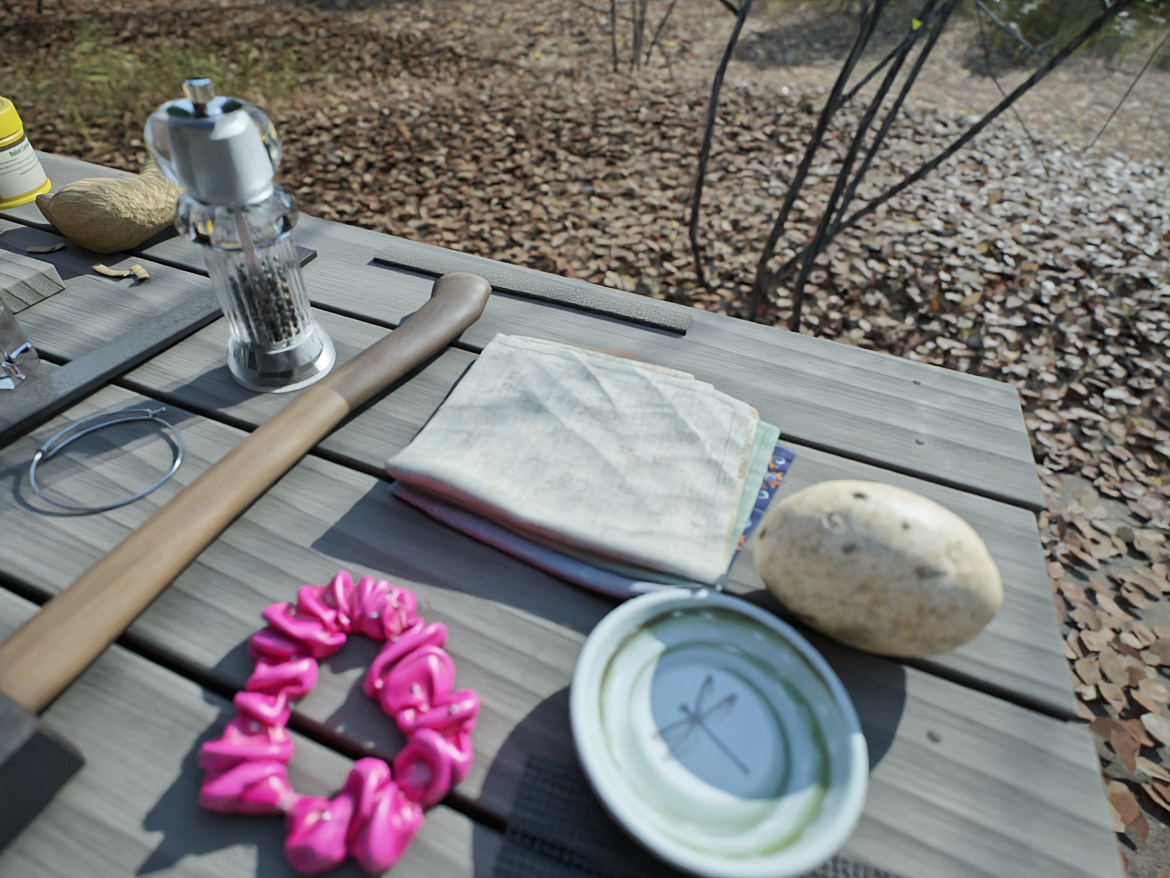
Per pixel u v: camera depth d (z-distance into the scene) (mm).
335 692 228
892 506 218
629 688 223
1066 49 1577
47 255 452
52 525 277
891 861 197
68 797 200
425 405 348
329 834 184
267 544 275
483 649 243
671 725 215
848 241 2521
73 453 310
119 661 233
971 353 2143
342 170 3048
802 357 399
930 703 235
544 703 229
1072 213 2685
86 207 423
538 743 218
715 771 204
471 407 329
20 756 181
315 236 492
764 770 205
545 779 209
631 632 232
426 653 227
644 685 224
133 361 354
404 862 191
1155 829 977
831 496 228
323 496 297
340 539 279
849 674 242
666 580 253
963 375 392
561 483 292
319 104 3495
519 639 247
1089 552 1529
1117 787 993
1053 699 238
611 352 393
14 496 288
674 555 256
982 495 320
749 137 3378
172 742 213
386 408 345
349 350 383
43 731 186
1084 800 212
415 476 276
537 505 276
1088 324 2223
